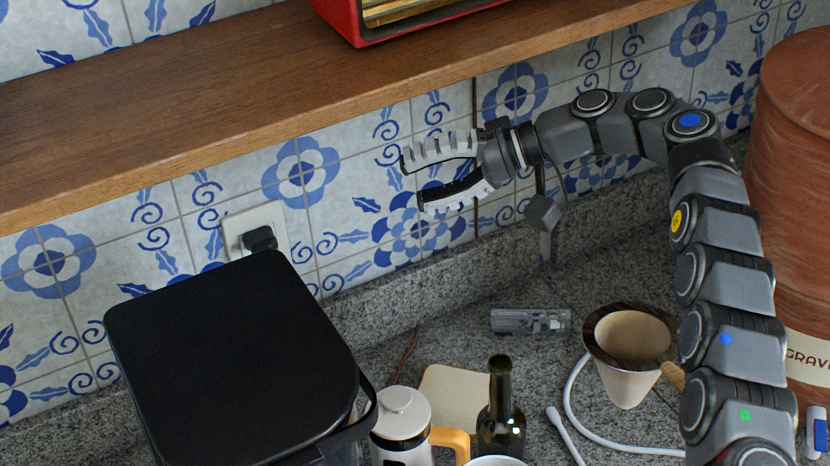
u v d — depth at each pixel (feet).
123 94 2.953
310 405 2.756
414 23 3.047
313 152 3.798
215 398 2.800
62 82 3.036
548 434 4.013
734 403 2.107
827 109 3.128
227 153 2.751
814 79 3.236
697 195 2.521
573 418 4.036
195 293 3.151
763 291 2.318
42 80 3.054
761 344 2.214
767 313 2.279
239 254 3.869
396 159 4.016
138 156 2.690
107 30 3.142
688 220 2.492
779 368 2.187
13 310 3.552
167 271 3.782
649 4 3.201
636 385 3.314
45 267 3.516
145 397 2.822
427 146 3.064
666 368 3.176
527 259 4.647
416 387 4.258
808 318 3.533
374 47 3.068
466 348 4.415
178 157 2.684
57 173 2.654
